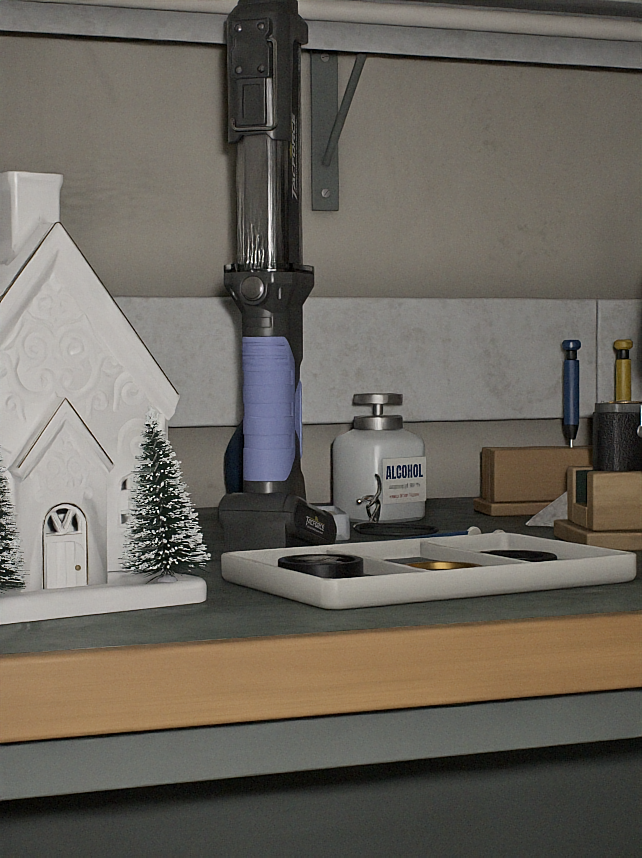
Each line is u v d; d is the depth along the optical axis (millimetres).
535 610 797
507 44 1231
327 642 727
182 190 1332
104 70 1306
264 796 1312
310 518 1007
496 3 1214
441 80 1406
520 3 1215
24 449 790
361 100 1382
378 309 1344
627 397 1289
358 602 804
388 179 1393
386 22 1175
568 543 945
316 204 1364
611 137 1465
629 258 1476
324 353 1329
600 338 1416
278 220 979
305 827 1326
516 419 1443
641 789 1432
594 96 1457
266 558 921
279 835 1318
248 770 771
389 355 1349
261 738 773
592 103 1457
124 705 696
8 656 683
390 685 738
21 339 792
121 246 1316
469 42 1220
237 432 1227
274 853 1317
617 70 1464
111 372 821
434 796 1364
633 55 1268
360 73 1290
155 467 818
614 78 1464
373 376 1345
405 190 1399
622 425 1056
